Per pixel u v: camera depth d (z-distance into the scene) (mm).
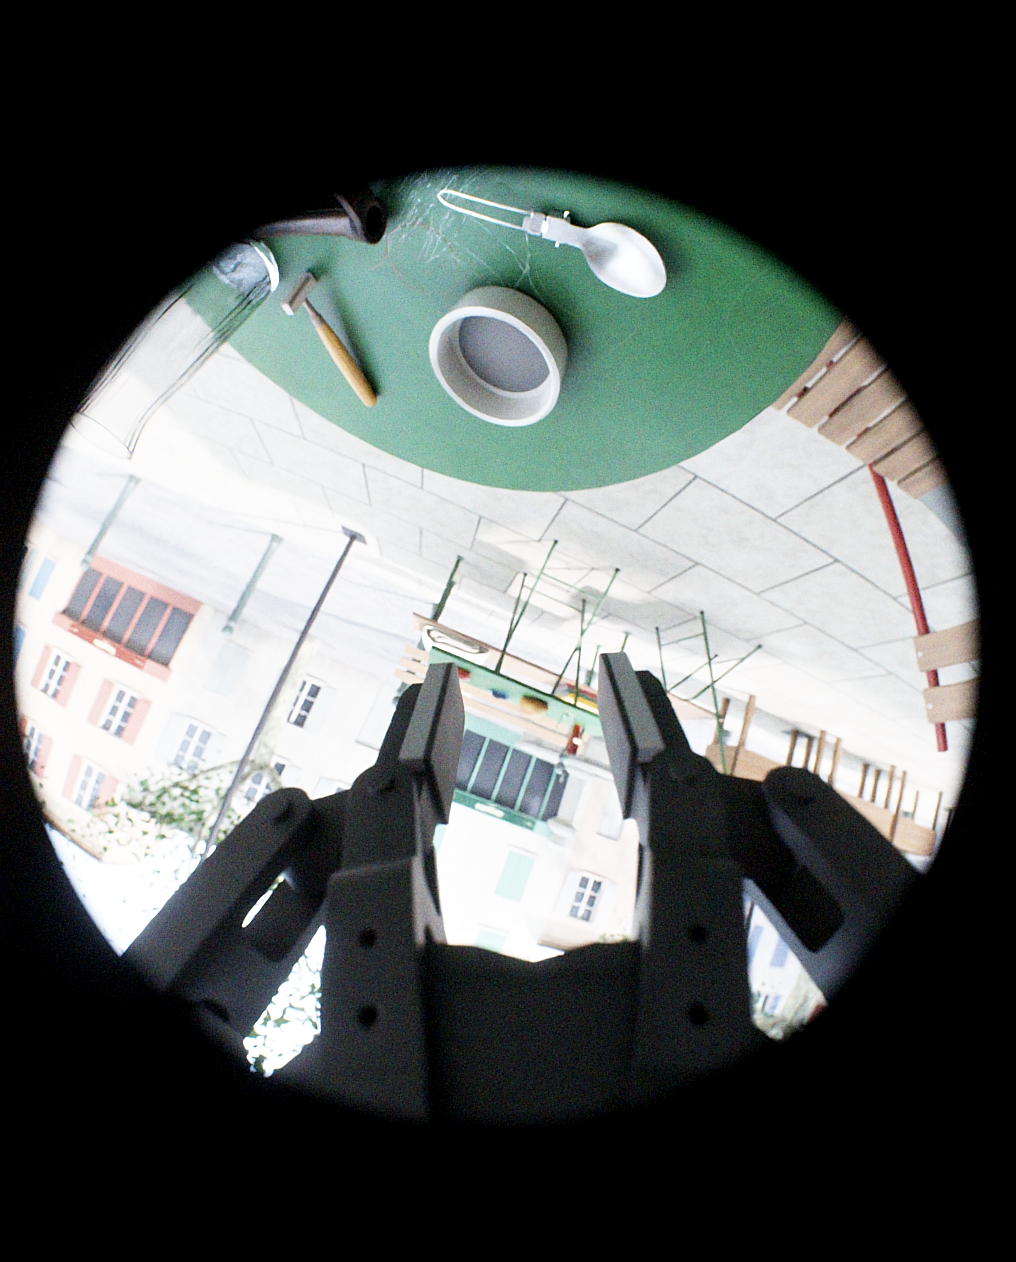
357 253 277
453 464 501
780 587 1613
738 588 1742
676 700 1975
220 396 1761
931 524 1002
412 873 56
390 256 274
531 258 247
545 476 460
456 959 52
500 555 2308
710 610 2006
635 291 233
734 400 290
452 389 345
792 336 227
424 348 351
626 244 215
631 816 90
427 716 93
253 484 2612
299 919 74
